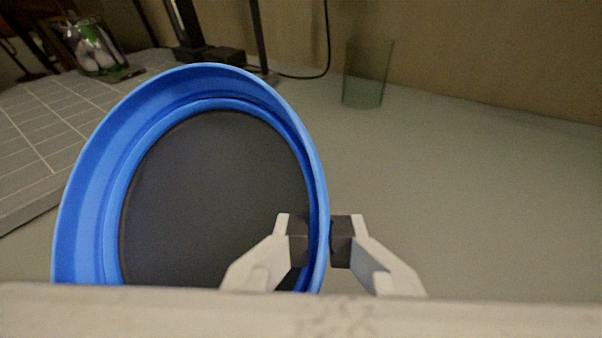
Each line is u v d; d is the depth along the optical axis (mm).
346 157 289
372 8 403
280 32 545
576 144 286
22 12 788
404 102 386
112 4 939
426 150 291
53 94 425
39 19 780
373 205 232
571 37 293
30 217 232
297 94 429
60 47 826
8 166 270
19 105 396
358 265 85
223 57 434
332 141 315
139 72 479
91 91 427
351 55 477
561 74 317
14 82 2730
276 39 564
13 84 2681
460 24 347
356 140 314
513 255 188
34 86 460
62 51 842
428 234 205
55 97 414
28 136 318
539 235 200
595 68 296
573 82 315
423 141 305
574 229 202
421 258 190
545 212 216
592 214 212
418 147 297
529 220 211
